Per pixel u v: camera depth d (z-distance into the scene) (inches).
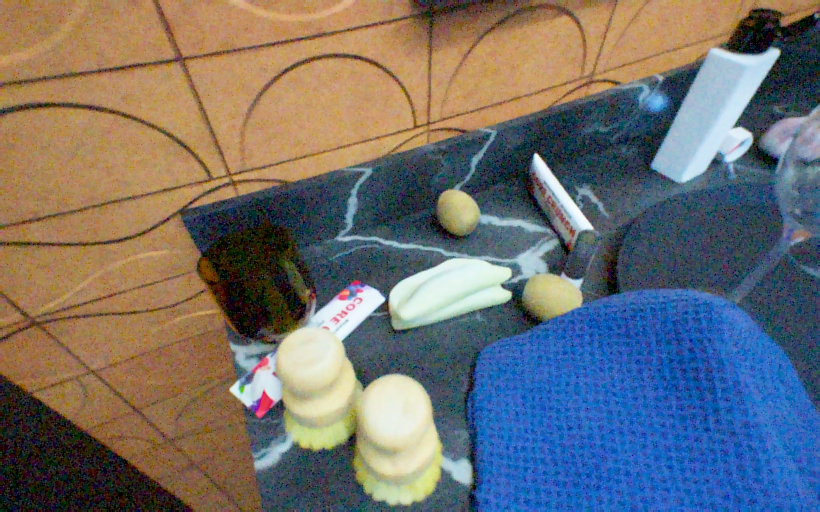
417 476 12.26
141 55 13.02
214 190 16.58
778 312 16.70
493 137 19.57
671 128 20.86
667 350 13.12
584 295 17.54
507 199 21.31
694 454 12.17
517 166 21.51
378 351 16.07
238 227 17.31
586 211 20.62
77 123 13.56
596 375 13.74
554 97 20.37
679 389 12.77
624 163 22.78
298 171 17.42
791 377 14.52
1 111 12.75
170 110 14.22
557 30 18.06
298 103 15.61
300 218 18.21
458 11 15.82
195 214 16.30
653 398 12.99
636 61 21.01
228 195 16.93
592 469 12.39
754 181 21.57
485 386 14.31
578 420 13.18
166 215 16.53
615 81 21.31
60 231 15.51
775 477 11.48
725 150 21.86
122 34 12.56
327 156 17.48
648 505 11.79
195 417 25.84
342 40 14.83
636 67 21.27
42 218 15.01
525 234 19.76
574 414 13.30
